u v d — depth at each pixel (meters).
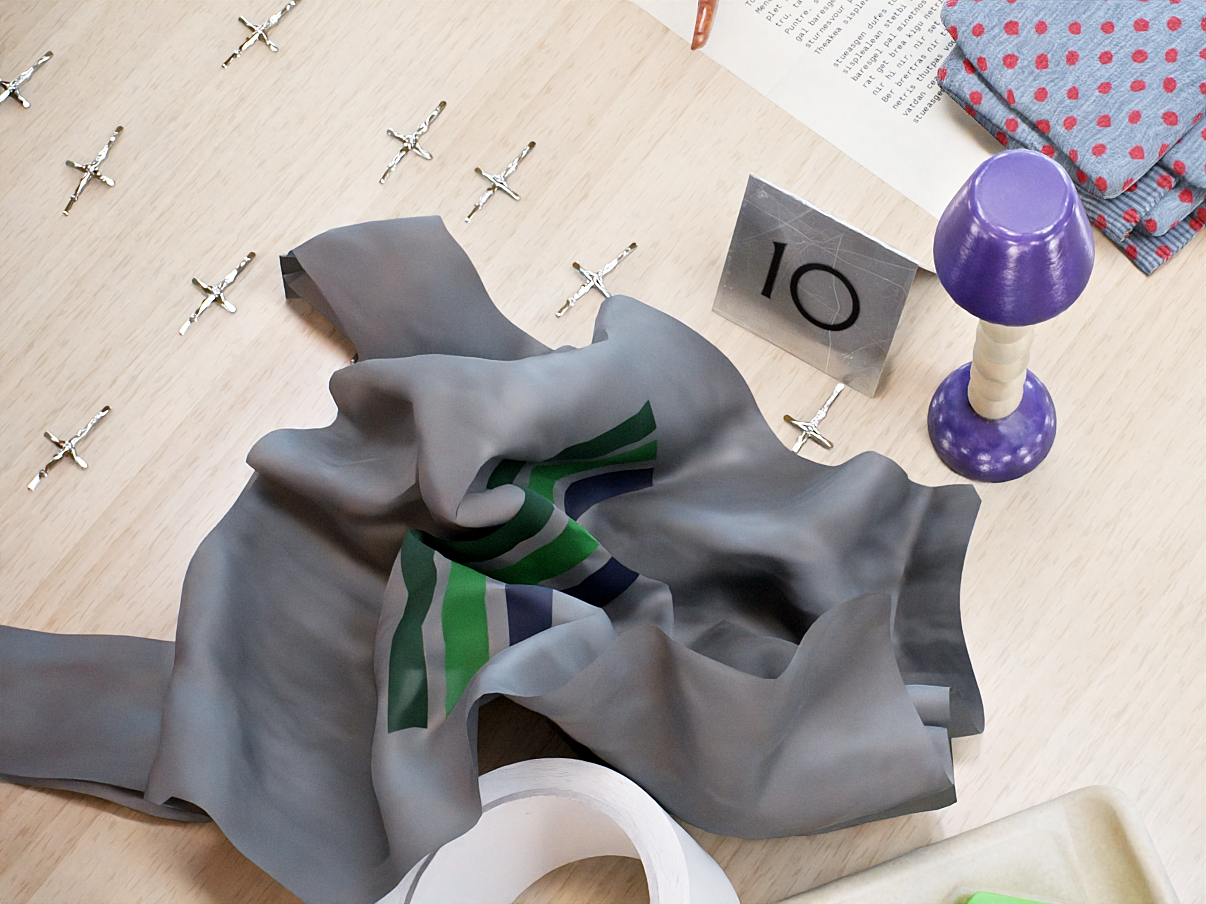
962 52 0.976
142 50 1.000
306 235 0.972
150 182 0.980
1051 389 0.952
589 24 1.005
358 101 0.993
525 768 0.842
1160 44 0.950
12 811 0.894
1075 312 0.963
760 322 0.954
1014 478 0.937
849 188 0.981
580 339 0.958
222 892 0.884
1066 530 0.932
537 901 0.883
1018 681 0.912
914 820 0.894
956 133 0.989
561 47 1.002
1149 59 0.949
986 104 0.969
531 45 1.002
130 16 1.006
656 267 0.968
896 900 0.872
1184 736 0.905
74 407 0.947
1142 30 0.953
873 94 0.995
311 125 0.989
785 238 0.928
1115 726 0.906
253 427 0.945
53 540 0.929
